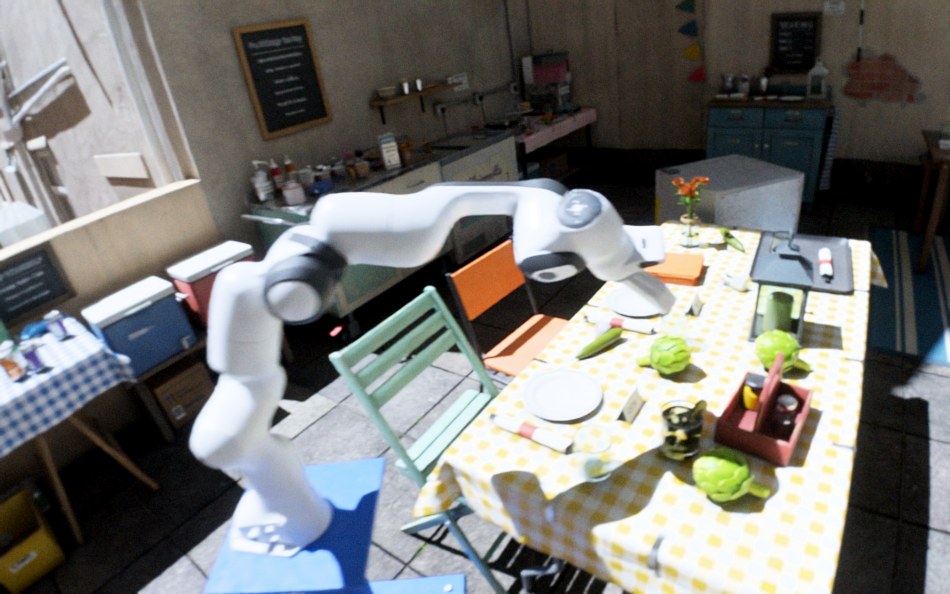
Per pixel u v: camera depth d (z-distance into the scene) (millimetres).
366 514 1066
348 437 2292
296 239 738
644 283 842
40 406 1635
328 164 3128
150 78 2494
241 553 1009
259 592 924
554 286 3305
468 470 1063
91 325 2142
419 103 3880
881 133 3519
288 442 970
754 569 767
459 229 3598
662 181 2366
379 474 1164
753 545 805
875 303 2583
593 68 4664
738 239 1782
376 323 3208
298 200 2613
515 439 1116
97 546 1866
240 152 2826
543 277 812
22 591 1657
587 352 1330
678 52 4152
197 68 2525
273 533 993
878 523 1501
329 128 3278
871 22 3211
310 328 3277
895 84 3306
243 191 2890
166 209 2558
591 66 4666
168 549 1832
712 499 901
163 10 2314
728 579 760
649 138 4674
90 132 3505
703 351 1295
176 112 2492
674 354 1175
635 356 1318
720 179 2147
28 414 1605
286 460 948
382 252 734
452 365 2678
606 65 4578
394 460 2124
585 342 1408
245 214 2929
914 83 3222
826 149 3595
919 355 2160
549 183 826
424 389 2528
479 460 1076
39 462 2061
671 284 1626
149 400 2293
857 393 1064
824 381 1120
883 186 3678
